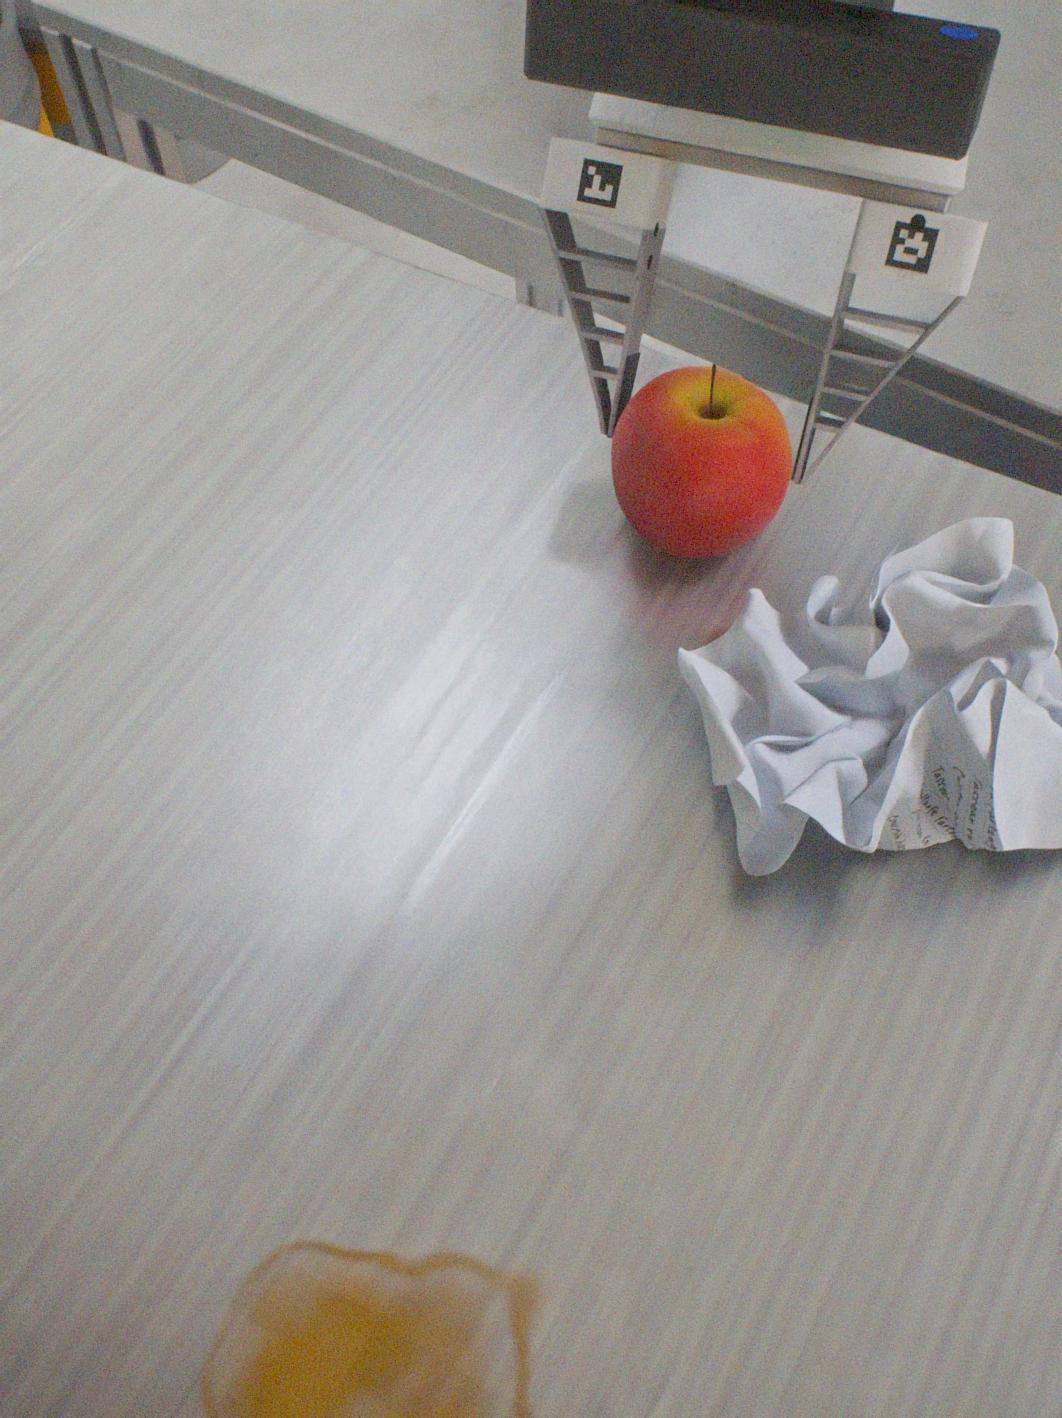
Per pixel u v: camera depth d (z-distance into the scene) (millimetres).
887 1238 366
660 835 433
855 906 419
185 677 471
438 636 478
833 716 434
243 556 500
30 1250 369
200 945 417
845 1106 385
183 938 418
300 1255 367
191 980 410
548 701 462
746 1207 371
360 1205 374
